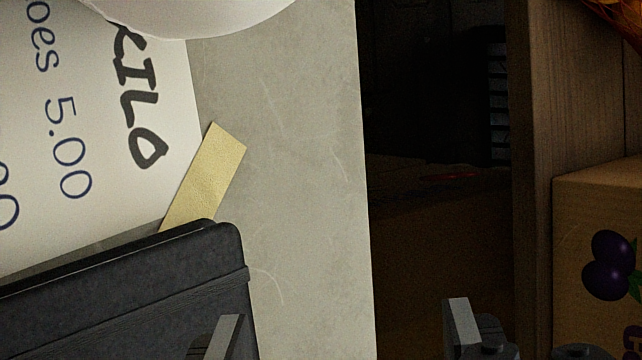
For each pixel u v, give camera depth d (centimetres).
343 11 37.8
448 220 112.3
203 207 34.1
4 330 27.8
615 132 80.3
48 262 30.2
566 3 73.7
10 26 28.5
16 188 29.2
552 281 75.8
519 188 74.1
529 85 71.7
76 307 29.4
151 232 32.8
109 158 31.3
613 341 72.2
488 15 183.9
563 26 73.7
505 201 119.4
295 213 37.1
